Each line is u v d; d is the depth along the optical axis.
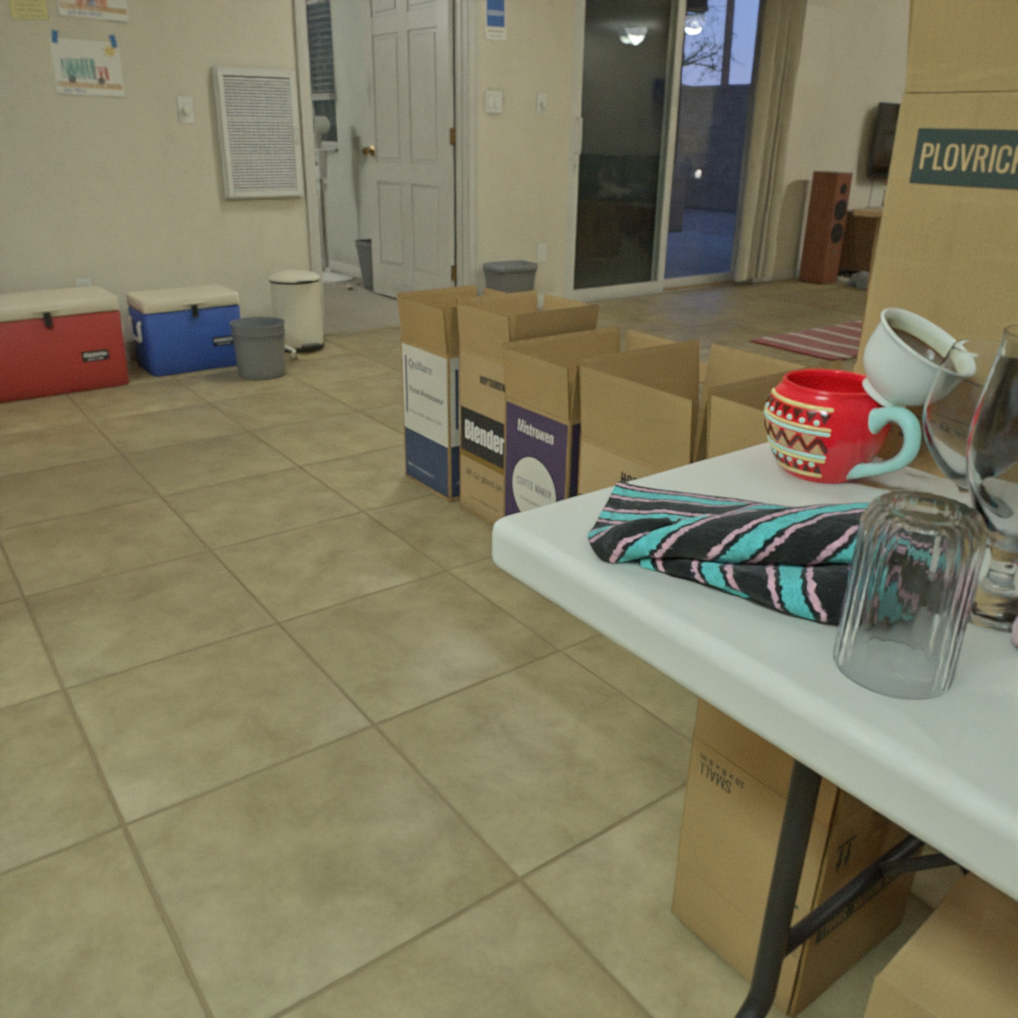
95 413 3.384
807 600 0.535
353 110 6.142
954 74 0.696
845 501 0.731
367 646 1.874
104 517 2.476
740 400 1.666
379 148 5.506
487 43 4.726
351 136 6.248
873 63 6.704
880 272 0.789
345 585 2.125
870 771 0.444
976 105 0.690
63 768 1.497
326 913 1.228
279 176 4.263
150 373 3.920
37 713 1.638
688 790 1.138
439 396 2.517
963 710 0.463
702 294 6.155
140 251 4.035
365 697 1.704
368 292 6.028
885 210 0.772
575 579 0.615
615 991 1.121
